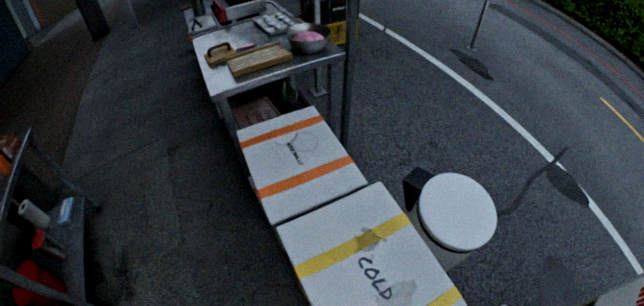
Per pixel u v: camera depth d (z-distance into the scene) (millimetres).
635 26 3077
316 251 736
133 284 1206
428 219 807
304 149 1002
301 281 683
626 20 3243
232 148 1819
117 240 1370
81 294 957
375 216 800
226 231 1431
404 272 687
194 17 1547
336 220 795
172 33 3305
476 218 790
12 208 1098
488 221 783
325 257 723
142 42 3250
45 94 2710
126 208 1517
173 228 1437
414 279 672
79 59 3305
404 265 700
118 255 1308
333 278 686
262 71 1028
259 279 1264
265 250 1363
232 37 1263
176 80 2437
